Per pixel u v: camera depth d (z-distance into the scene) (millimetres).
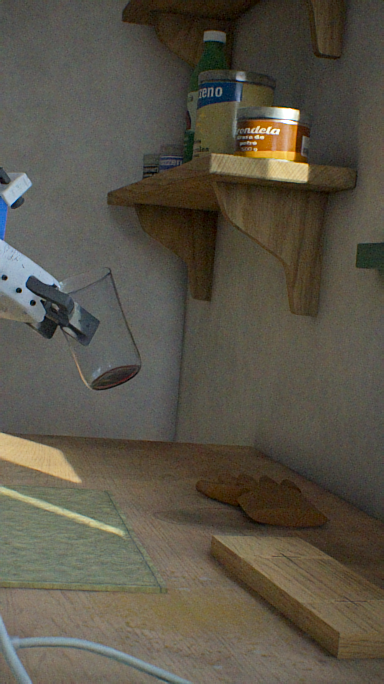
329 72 1666
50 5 2377
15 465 1521
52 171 2401
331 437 1550
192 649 822
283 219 1620
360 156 1520
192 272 2252
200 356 2314
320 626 862
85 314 1248
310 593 932
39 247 2407
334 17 1615
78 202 2417
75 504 1278
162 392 2484
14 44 2367
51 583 945
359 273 1493
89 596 932
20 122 2381
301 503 1324
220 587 997
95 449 1721
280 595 941
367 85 1514
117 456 1672
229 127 1724
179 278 2474
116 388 2462
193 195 1893
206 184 1663
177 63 2441
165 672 736
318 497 1479
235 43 2218
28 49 2374
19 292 1171
